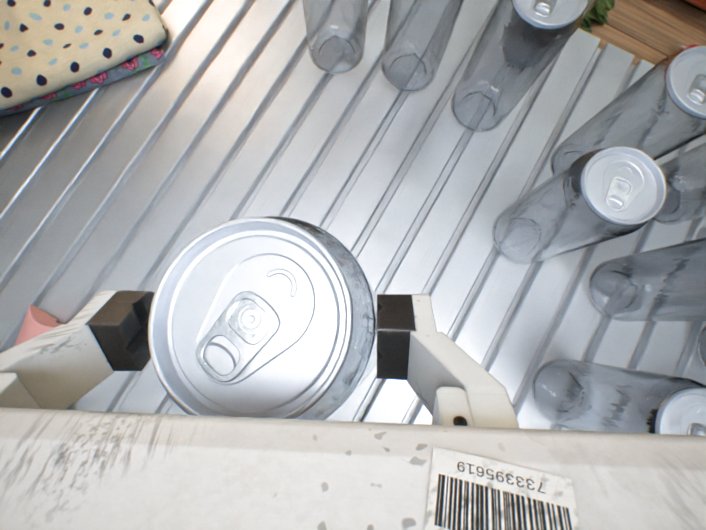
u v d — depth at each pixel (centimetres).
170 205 41.4
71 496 5.2
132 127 42.9
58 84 41.2
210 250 11.0
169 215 41.2
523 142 42.8
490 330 39.3
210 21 45.2
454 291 39.9
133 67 43.3
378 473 5.3
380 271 40.3
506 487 5.0
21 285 39.9
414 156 43.7
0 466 5.6
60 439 6.0
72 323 9.7
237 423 6.2
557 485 5.0
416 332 8.9
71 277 40.1
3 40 42.4
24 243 40.7
